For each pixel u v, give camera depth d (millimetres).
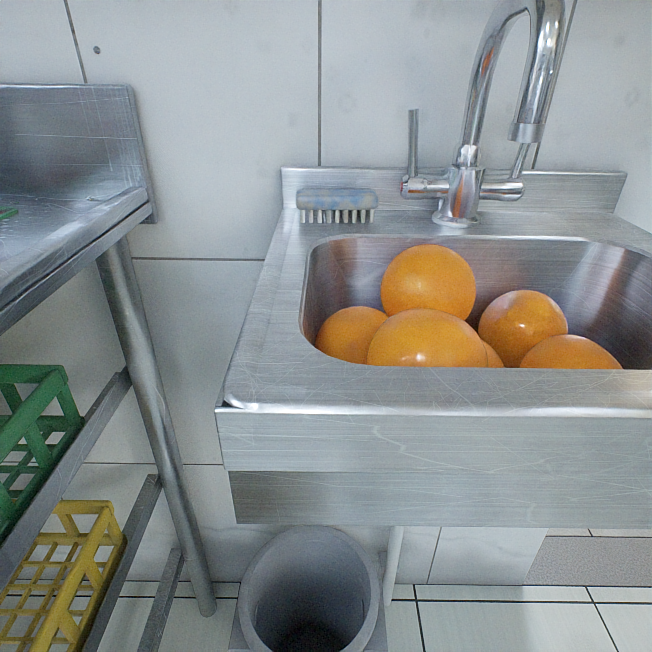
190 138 478
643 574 1000
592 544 1062
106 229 403
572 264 444
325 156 487
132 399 683
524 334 391
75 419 484
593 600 951
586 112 462
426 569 942
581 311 459
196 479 786
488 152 484
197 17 420
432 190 445
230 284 574
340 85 450
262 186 506
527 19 419
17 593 946
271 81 448
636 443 221
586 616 922
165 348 630
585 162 489
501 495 247
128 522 644
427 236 434
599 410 212
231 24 423
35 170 482
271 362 243
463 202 443
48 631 440
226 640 874
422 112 463
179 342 624
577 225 466
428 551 905
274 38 428
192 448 742
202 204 517
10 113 451
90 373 656
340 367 240
